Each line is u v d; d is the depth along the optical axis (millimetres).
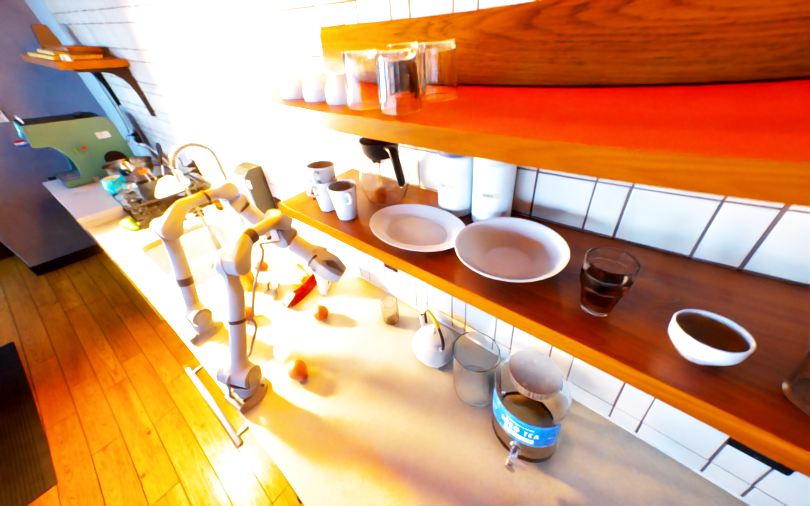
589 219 677
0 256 3583
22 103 2936
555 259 576
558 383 731
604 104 451
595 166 345
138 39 1797
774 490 733
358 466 865
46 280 3223
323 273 1137
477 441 886
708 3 440
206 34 1327
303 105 656
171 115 2097
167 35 1554
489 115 471
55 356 2450
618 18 492
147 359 2330
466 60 648
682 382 421
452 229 717
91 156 2536
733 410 395
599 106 446
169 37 1551
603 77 519
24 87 2922
